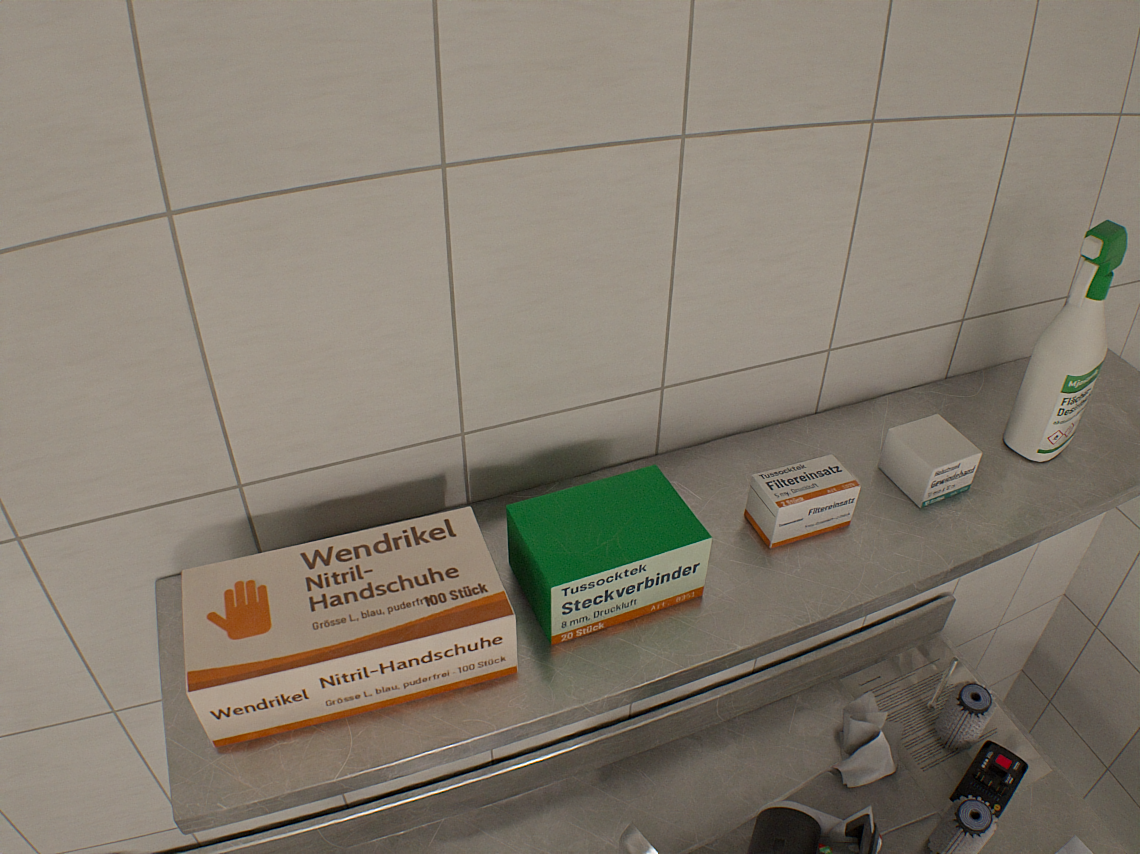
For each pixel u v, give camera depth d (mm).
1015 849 1042
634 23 608
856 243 820
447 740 611
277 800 571
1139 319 1123
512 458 811
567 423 812
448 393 740
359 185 604
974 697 1150
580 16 590
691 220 732
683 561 687
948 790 1126
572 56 606
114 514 677
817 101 707
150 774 877
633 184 690
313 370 676
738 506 817
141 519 690
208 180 558
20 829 851
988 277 929
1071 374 798
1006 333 1003
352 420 718
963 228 867
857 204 792
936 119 767
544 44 593
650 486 733
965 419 933
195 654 580
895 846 1062
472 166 629
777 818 672
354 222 619
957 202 841
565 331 750
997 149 820
